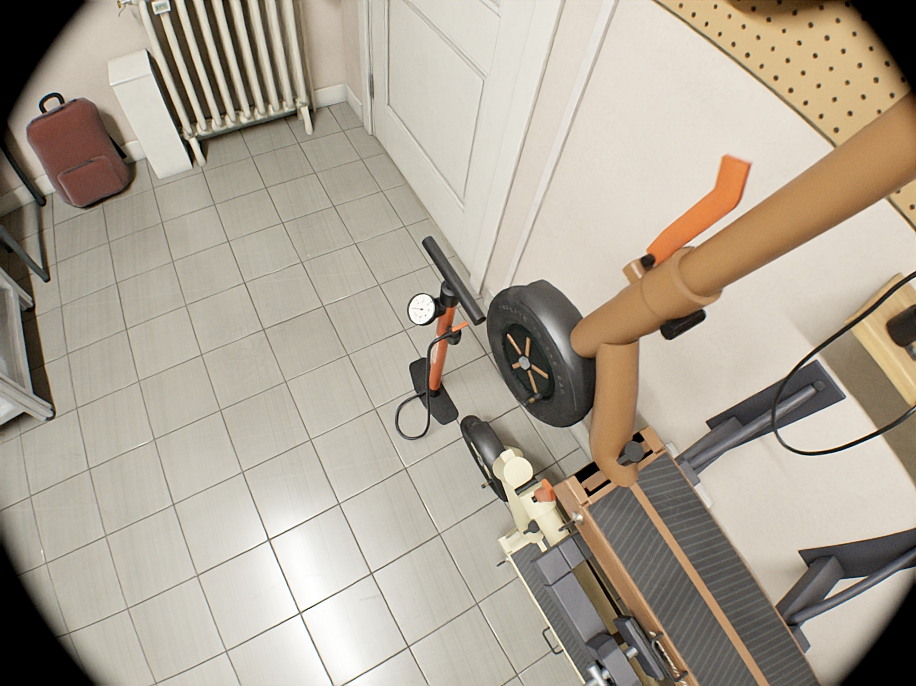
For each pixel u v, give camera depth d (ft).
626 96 2.370
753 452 2.575
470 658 3.454
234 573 3.507
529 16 2.735
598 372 1.790
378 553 3.753
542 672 3.462
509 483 2.826
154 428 3.960
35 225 4.811
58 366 4.075
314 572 3.609
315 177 5.703
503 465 2.902
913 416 1.651
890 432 1.774
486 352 4.823
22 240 4.686
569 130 2.855
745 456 2.644
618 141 2.560
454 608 3.625
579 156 2.896
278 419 4.179
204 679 3.088
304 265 5.038
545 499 2.358
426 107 4.557
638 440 2.158
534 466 4.297
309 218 5.368
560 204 3.273
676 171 2.302
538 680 3.429
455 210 4.909
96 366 4.143
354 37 5.360
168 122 4.851
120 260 4.747
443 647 3.470
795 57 1.526
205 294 4.694
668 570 1.879
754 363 2.344
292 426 4.167
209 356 4.374
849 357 1.851
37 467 3.595
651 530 1.956
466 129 4.055
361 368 4.538
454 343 3.226
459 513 4.001
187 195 5.306
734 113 1.889
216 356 4.384
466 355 4.769
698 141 2.113
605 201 2.861
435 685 3.325
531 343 2.238
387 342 4.717
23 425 3.740
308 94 6.108
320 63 5.850
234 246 5.035
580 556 2.090
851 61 1.345
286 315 4.708
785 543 2.578
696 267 1.191
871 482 1.931
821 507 2.253
